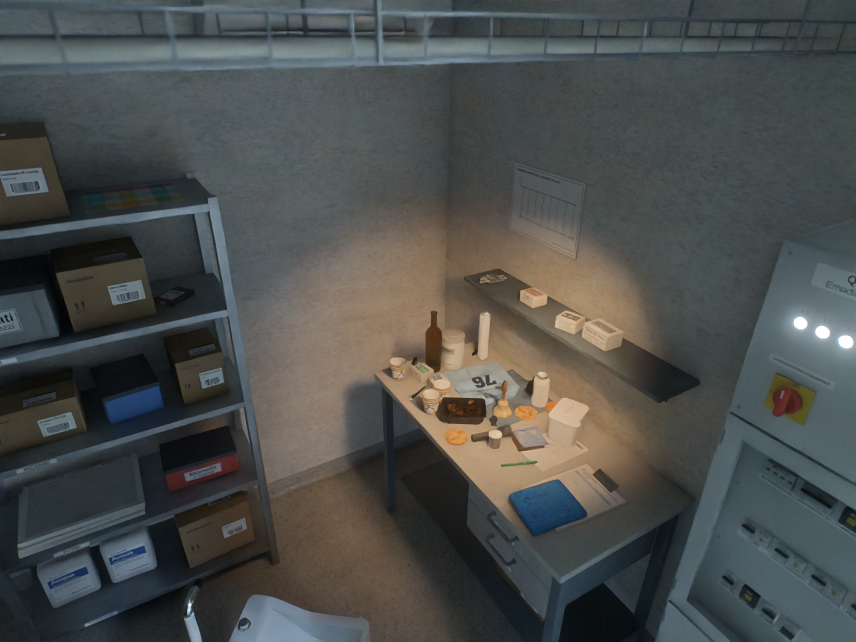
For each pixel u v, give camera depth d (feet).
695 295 5.836
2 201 5.382
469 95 8.363
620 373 6.131
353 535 9.515
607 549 5.817
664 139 5.722
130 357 7.610
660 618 7.440
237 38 2.074
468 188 8.954
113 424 6.999
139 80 6.637
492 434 7.114
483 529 6.869
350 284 9.284
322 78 7.704
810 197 4.672
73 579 7.732
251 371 9.000
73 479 7.839
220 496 7.895
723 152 5.222
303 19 2.795
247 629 6.673
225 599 8.436
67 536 7.092
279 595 8.504
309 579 8.754
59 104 6.343
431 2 7.375
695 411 6.177
